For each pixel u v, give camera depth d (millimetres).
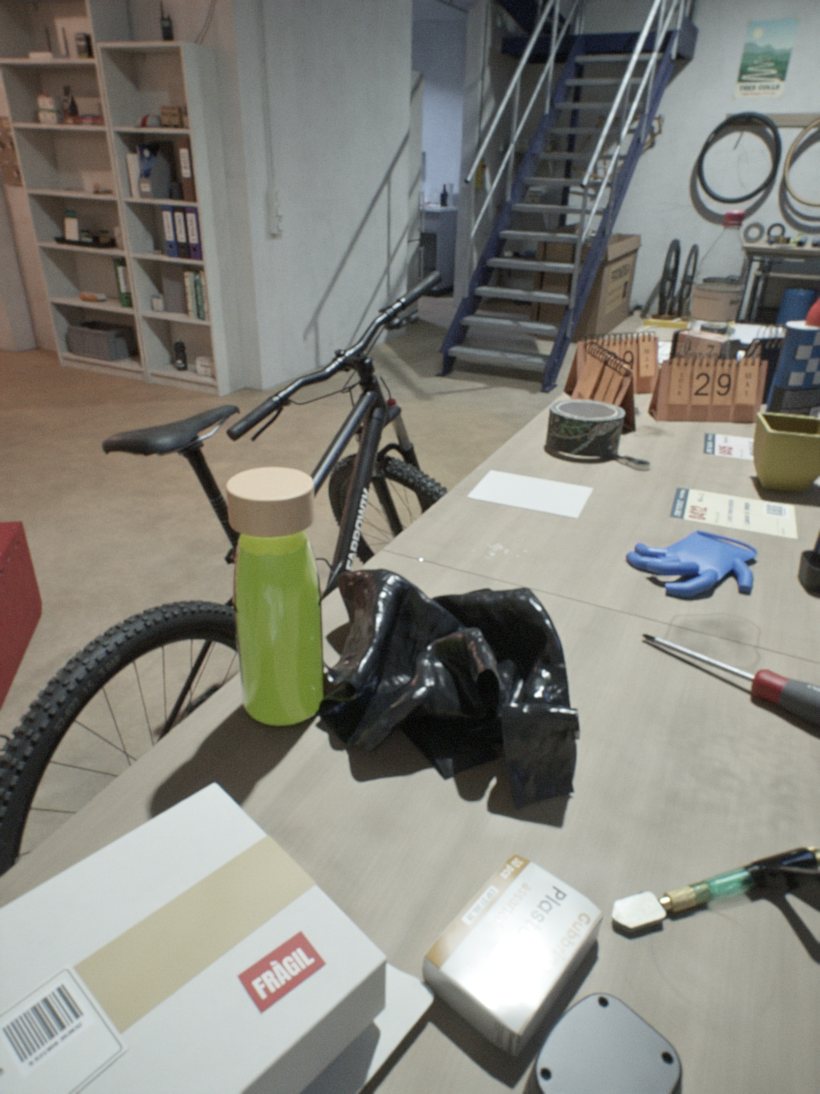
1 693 2097
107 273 5132
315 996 342
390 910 448
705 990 412
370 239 5774
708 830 508
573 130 6001
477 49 6760
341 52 4934
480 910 423
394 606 628
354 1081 358
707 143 7014
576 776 548
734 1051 385
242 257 4578
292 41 4487
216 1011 336
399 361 5735
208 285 4471
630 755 569
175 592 2665
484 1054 379
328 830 499
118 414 4411
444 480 3653
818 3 6400
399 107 5726
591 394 1311
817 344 1236
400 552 850
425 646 631
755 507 986
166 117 4242
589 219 5072
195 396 4776
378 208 5778
